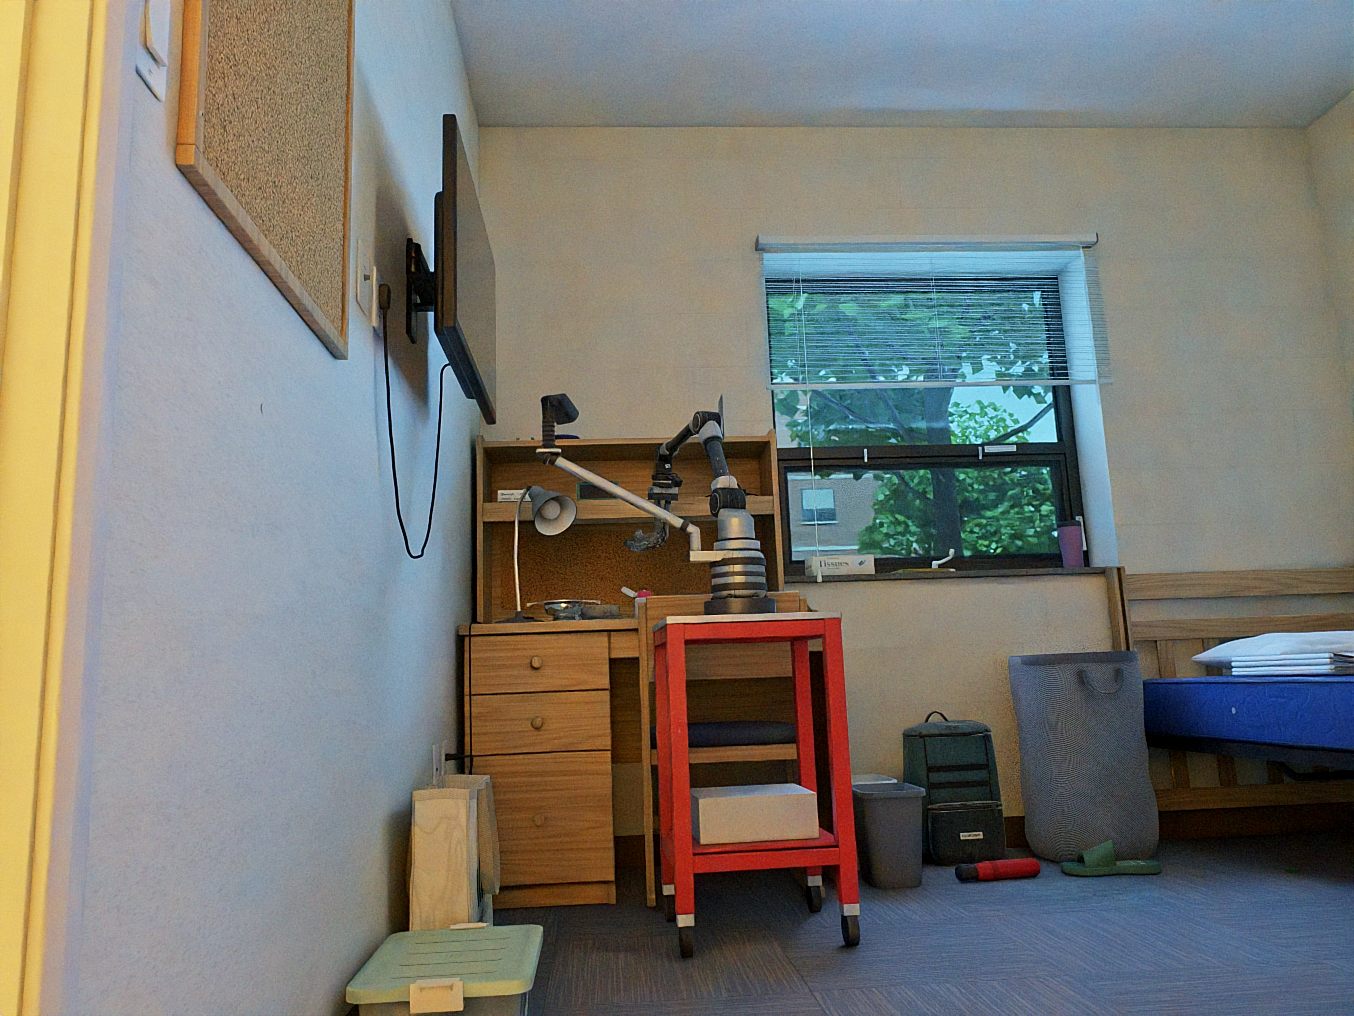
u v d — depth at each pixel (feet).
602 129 12.365
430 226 8.438
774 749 9.120
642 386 11.818
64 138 2.694
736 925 8.106
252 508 3.958
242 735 3.788
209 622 3.498
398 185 7.094
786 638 8.777
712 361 11.931
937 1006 5.953
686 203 12.267
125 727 2.868
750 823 7.597
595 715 9.227
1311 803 11.296
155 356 3.123
